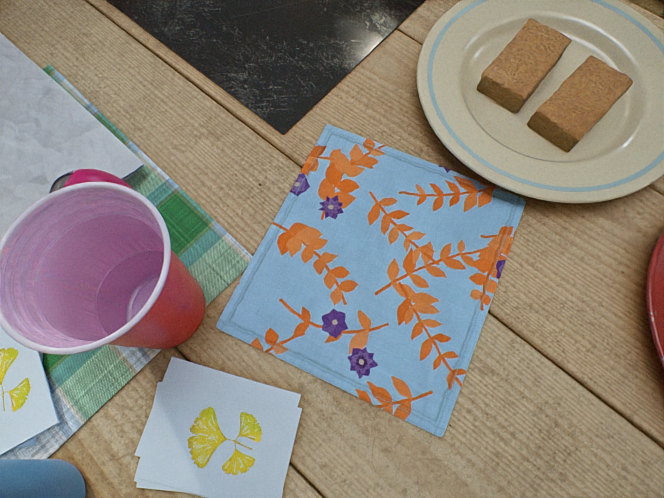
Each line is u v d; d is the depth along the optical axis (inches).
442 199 14.39
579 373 12.46
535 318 13.03
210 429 12.01
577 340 12.78
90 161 15.18
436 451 11.86
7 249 9.20
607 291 13.26
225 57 16.65
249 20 17.26
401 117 15.61
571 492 11.45
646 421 11.99
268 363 12.78
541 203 14.31
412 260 13.70
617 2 16.03
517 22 16.29
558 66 15.89
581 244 13.79
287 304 13.32
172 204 14.57
